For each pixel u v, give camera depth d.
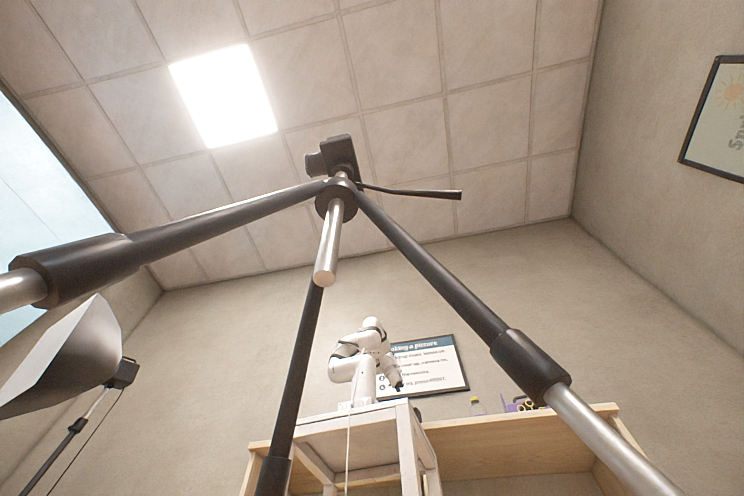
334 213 0.515
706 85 1.452
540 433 1.133
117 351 1.713
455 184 2.603
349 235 2.873
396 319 2.215
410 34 2.051
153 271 3.114
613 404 1.058
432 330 2.064
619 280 2.054
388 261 2.804
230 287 3.025
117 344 1.711
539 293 2.114
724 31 1.372
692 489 1.204
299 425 0.830
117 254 0.200
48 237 1.943
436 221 2.789
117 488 1.678
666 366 1.563
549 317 1.940
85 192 2.614
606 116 2.087
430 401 1.675
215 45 2.094
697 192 1.583
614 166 2.097
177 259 3.033
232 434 1.771
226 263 3.053
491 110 2.294
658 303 1.856
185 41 2.085
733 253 1.481
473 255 2.606
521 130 2.367
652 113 1.748
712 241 1.559
